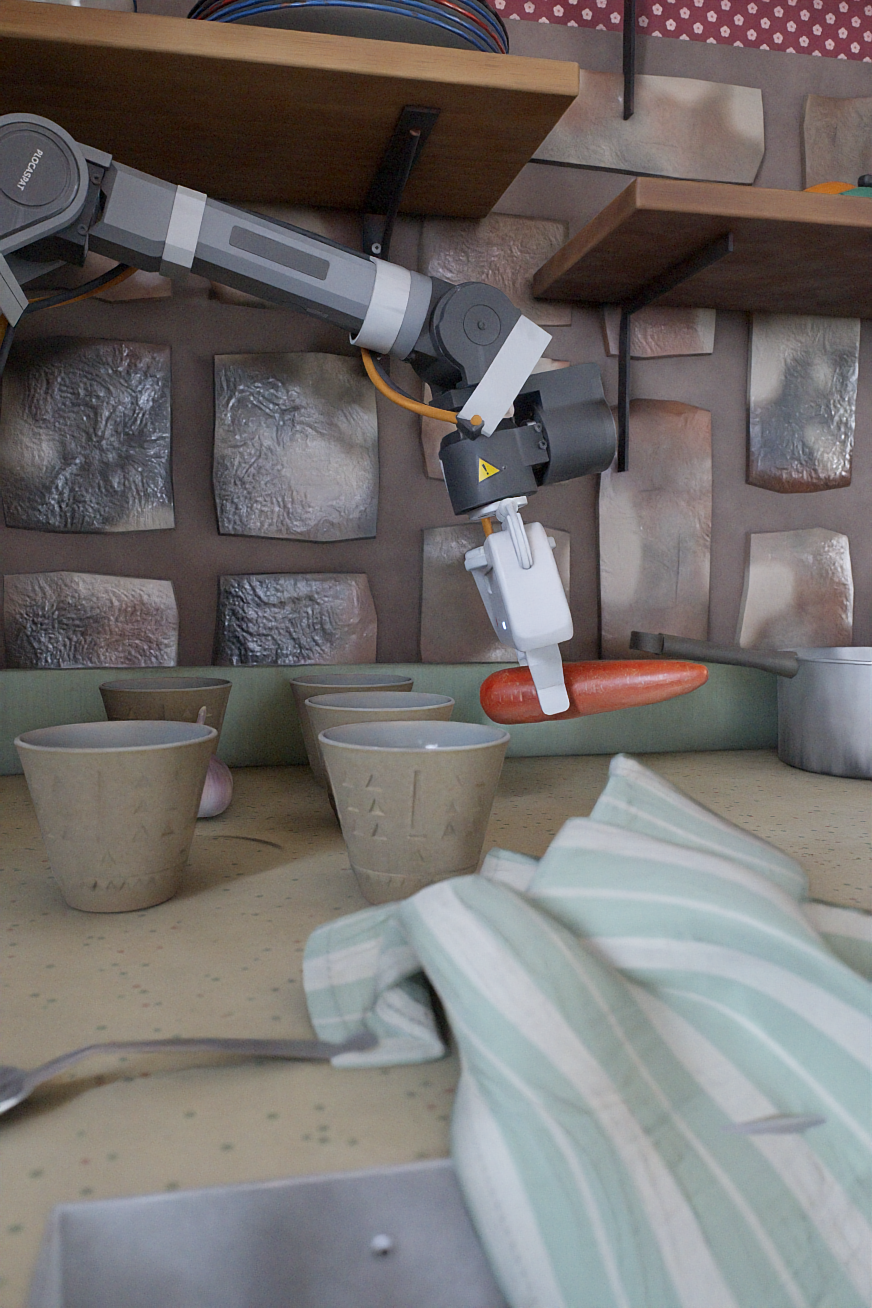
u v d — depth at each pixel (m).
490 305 0.665
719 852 0.358
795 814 0.663
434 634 0.862
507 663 0.862
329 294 0.643
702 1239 0.258
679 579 0.904
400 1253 0.265
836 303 0.869
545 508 0.882
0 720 0.780
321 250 0.638
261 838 0.599
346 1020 0.345
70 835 0.453
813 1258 0.265
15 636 0.794
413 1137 0.279
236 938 0.433
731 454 0.914
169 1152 0.272
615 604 0.894
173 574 0.821
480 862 0.550
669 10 0.879
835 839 0.600
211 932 0.440
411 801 0.451
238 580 0.822
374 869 0.467
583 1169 0.256
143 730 0.522
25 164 0.565
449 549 0.860
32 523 0.790
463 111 0.647
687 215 0.660
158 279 0.796
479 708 0.859
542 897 0.337
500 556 0.615
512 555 0.614
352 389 0.833
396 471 0.853
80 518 0.796
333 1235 0.261
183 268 0.624
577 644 0.896
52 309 0.789
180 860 0.477
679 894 0.314
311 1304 0.261
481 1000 0.283
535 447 0.692
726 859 0.333
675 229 0.686
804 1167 0.279
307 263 0.636
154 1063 0.321
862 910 0.373
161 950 0.419
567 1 0.860
